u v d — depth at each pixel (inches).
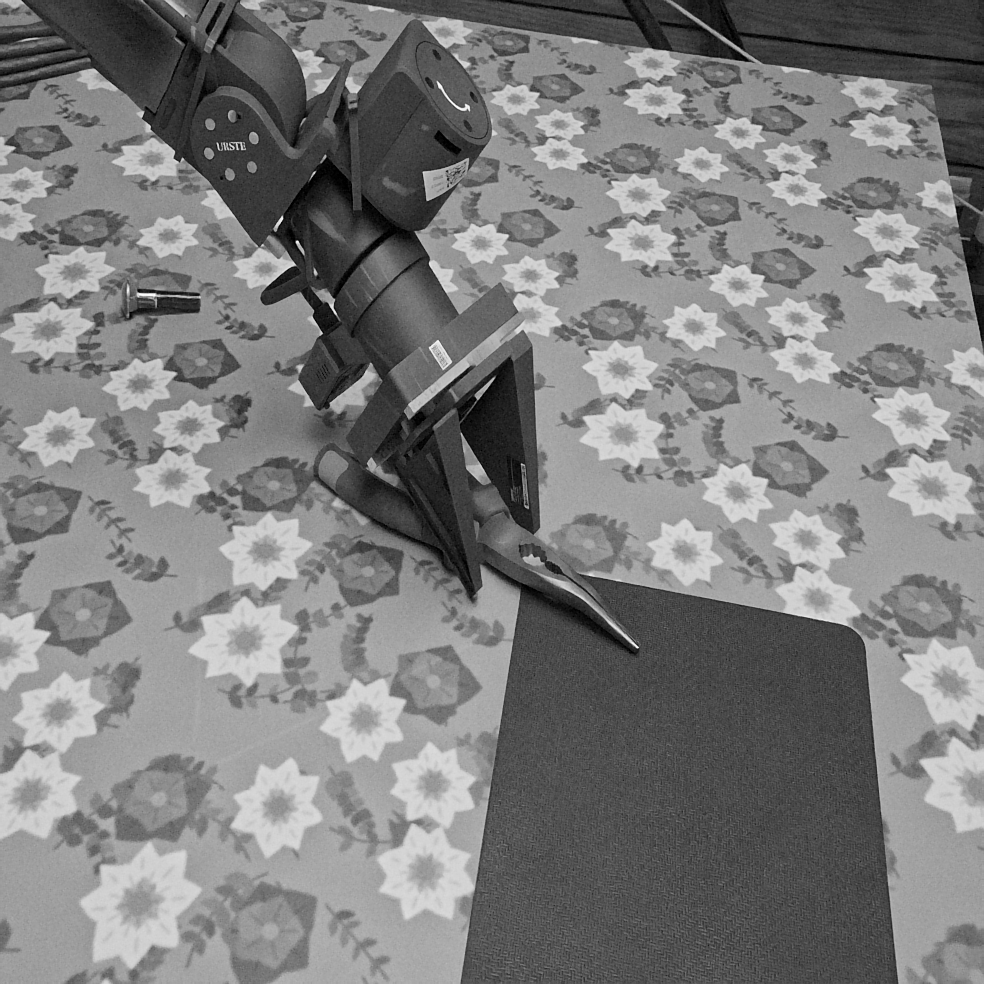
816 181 45.03
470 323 29.81
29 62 45.64
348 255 29.58
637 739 28.49
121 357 36.37
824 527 33.50
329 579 31.22
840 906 26.11
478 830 26.80
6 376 35.51
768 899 26.09
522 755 28.01
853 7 84.74
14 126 44.08
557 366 37.33
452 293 39.42
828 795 27.85
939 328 39.63
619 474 34.38
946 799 28.11
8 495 32.49
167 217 41.15
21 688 28.58
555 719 28.72
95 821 26.47
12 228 40.15
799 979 25.01
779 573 32.29
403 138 28.12
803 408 36.70
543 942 25.14
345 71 29.50
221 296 38.57
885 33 85.23
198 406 35.18
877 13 84.71
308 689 28.97
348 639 30.00
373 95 28.23
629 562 32.22
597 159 45.25
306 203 29.73
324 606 30.64
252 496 32.98
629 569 32.06
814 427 36.17
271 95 28.07
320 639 29.95
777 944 25.46
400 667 29.54
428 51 28.69
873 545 33.16
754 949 25.35
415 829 26.72
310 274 29.70
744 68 50.37
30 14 49.42
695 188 44.32
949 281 41.34
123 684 28.79
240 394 35.63
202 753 27.68
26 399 34.93
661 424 35.87
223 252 40.09
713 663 30.09
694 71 50.00
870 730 29.09
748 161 45.71
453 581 31.42
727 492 34.16
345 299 29.78
